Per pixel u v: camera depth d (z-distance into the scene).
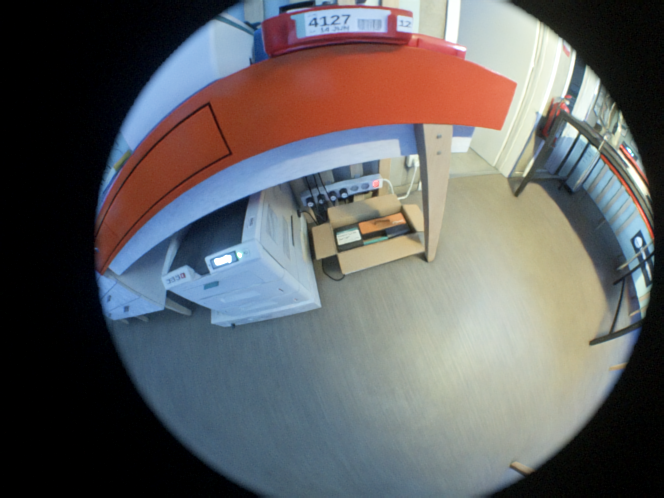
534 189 1.190
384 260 0.634
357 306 0.703
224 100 0.105
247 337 0.597
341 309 0.695
